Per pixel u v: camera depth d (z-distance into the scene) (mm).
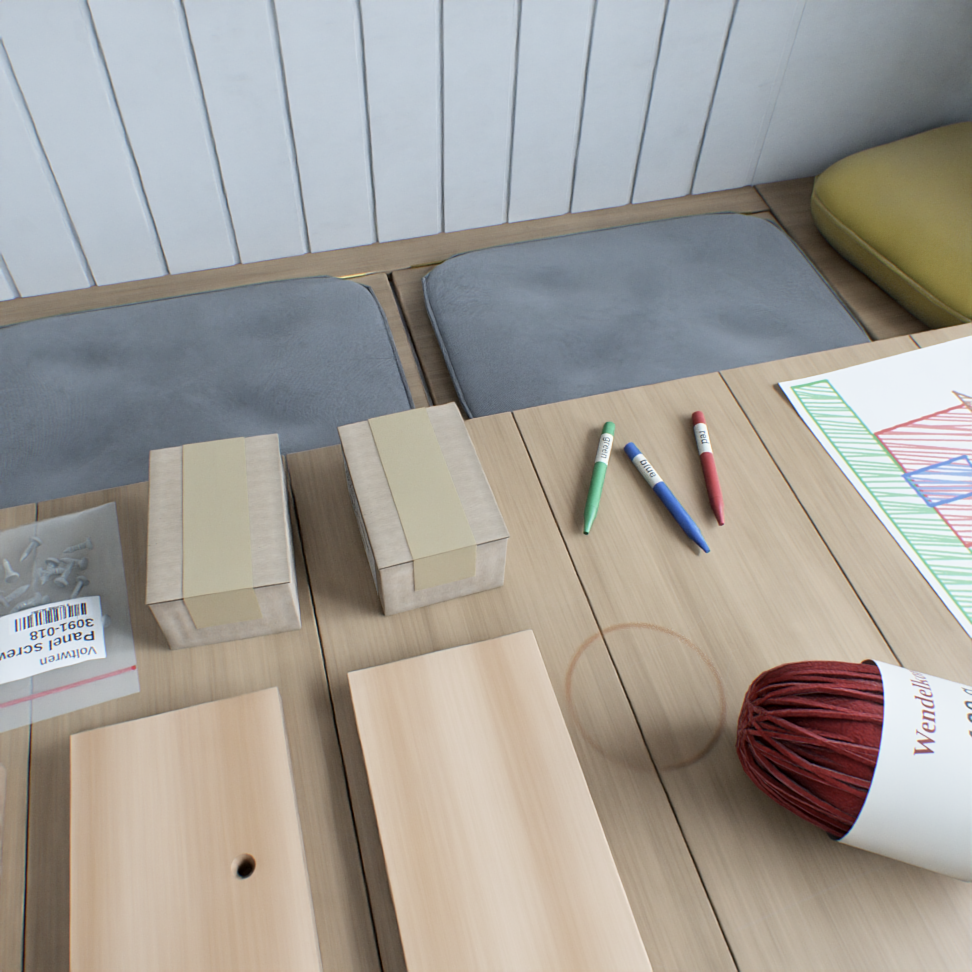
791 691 395
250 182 1066
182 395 952
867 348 634
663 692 469
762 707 403
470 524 472
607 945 380
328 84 1000
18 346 999
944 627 496
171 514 473
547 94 1081
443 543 464
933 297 1044
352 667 475
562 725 440
